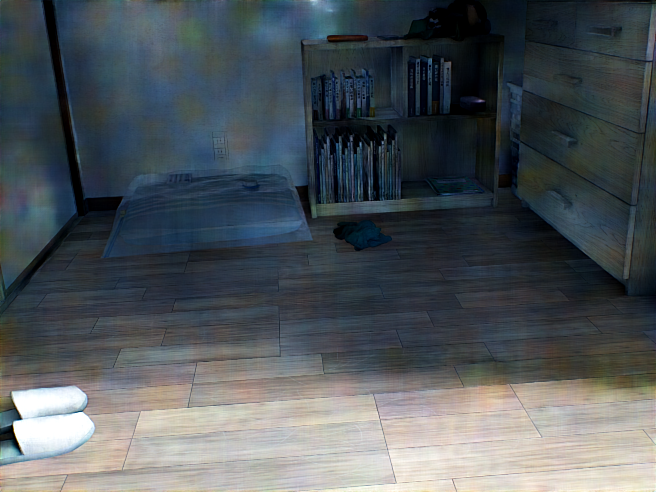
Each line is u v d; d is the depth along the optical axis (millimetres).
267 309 2074
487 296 2099
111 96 2976
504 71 3059
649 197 1962
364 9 2934
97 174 3080
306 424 1512
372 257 2444
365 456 1399
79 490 1336
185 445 1458
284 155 3111
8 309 2149
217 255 2526
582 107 2236
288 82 3009
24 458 1423
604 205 2125
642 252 2016
